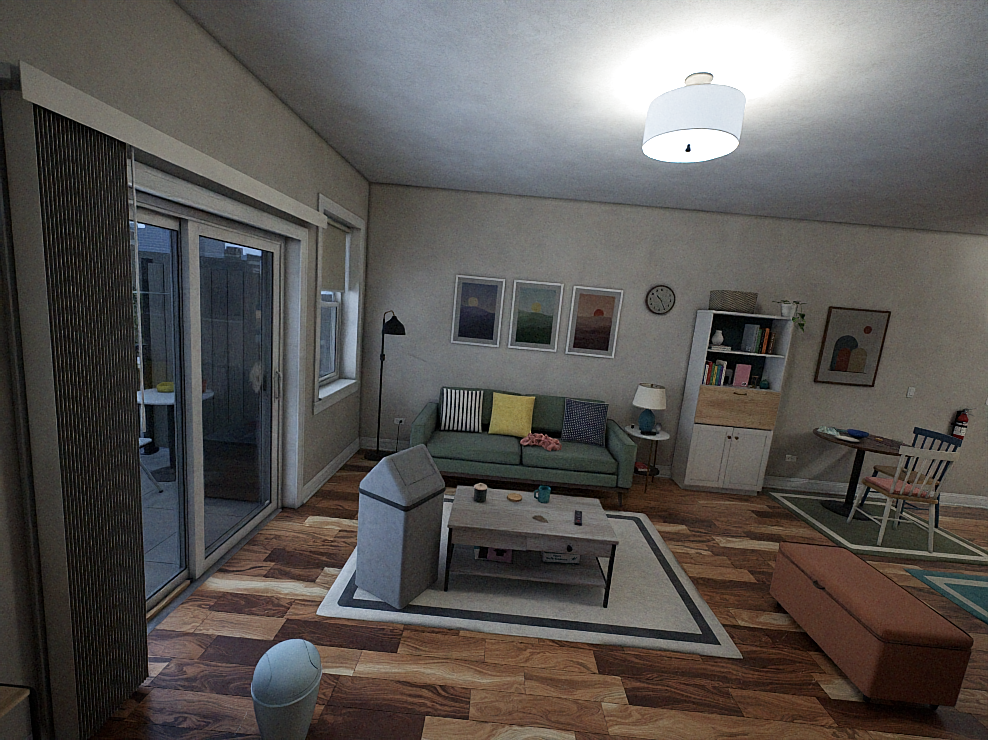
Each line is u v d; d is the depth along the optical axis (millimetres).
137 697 1769
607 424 4435
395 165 3760
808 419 4651
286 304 3140
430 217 4437
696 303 4494
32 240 1256
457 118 2679
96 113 1365
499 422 4242
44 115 1238
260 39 2011
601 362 4620
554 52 1903
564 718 1844
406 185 4394
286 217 2841
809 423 4658
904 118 2199
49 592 1438
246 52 2136
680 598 2708
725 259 4416
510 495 2904
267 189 2348
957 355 4499
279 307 3099
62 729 1523
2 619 1358
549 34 1782
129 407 1620
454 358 4661
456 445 3882
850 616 2146
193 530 2417
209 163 1886
